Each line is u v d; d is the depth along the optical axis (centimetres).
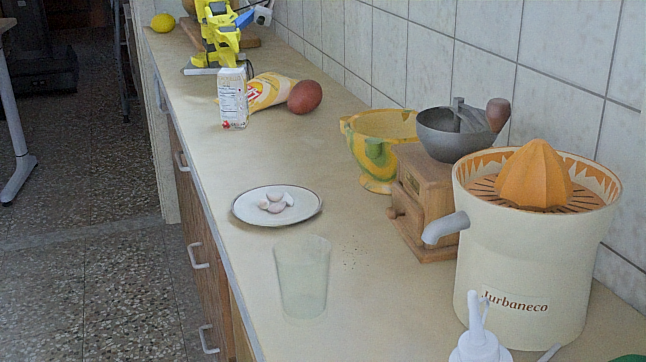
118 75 367.4
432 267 69.2
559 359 55.3
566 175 53.6
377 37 113.3
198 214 148.0
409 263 70.0
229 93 107.2
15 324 203.1
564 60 66.5
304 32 156.7
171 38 182.0
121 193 290.5
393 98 110.7
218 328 144.5
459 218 53.3
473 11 81.8
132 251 243.0
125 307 210.1
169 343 192.8
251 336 61.6
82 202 282.9
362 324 60.4
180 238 251.3
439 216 68.7
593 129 63.9
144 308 209.4
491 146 74.6
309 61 153.8
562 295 53.1
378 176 84.4
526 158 53.0
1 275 229.7
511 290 53.4
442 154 68.5
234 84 106.4
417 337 58.5
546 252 50.5
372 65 117.6
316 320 61.1
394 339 58.3
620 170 61.3
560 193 52.7
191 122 114.8
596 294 63.9
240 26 127.2
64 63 426.9
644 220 59.3
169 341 193.6
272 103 120.2
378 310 62.3
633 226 60.8
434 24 92.3
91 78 474.8
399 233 75.6
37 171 316.1
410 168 70.0
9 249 246.3
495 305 54.8
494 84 79.8
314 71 145.2
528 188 52.6
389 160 81.3
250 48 168.0
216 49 128.1
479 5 80.2
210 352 151.1
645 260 60.0
